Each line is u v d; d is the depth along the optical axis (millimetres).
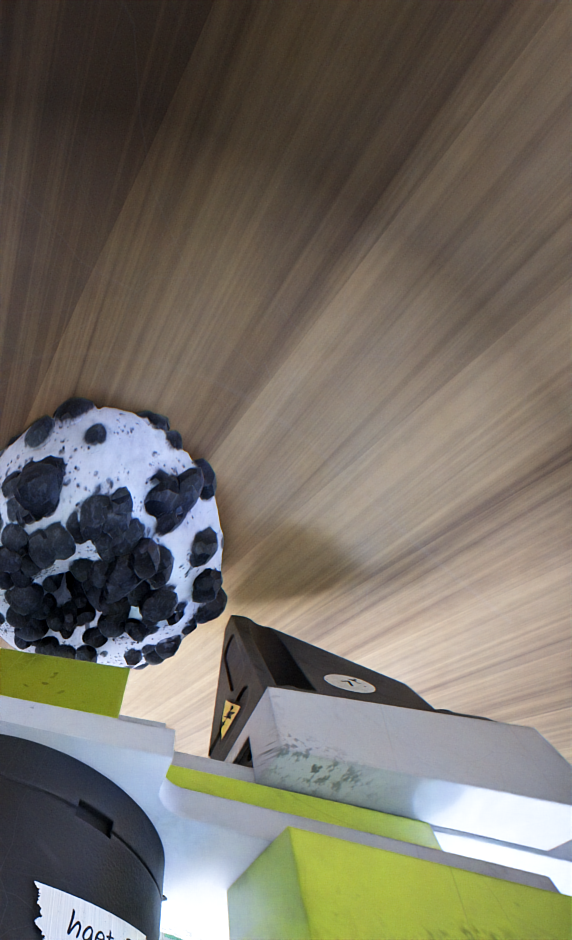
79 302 75
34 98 57
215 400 83
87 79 55
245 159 57
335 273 64
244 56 51
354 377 74
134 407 88
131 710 205
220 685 113
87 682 60
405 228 59
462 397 73
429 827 60
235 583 121
